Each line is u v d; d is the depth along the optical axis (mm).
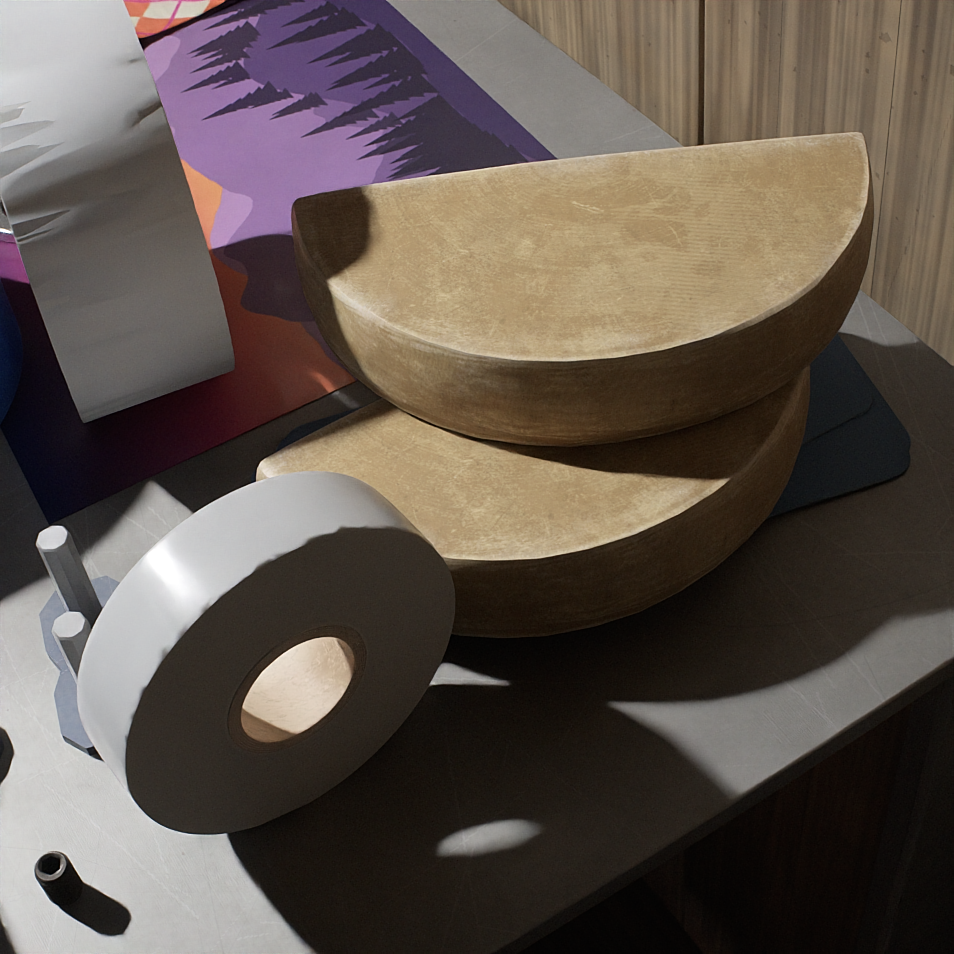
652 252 356
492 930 318
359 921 321
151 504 400
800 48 424
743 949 815
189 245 356
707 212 364
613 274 352
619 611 353
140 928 323
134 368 374
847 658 353
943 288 419
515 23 528
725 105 470
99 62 347
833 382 406
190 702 294
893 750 566
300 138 494
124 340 364
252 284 451
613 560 341
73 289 351
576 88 501
